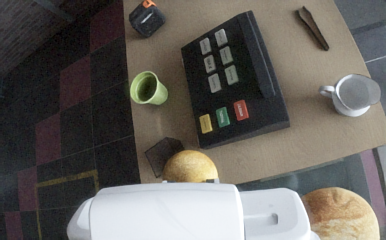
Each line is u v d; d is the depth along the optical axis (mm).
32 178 2443
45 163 2371
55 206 2193
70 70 2465
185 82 710
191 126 675
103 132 2073
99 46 2330
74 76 2410
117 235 88
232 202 89
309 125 546
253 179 578
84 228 165
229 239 86
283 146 563
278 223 165
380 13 1291
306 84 566
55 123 2406
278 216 173
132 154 1898
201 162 290
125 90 2056
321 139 528
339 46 544
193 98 641
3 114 3063
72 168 2168
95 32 2412
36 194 2365
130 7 880
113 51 2222
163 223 87
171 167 291
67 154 2233
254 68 459
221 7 709
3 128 2986
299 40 591
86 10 2566
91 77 2283
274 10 636
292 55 593
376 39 1292
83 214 186
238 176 595
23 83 2923
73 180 2135
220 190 94
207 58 618
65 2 2356
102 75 2219
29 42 2783
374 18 1307
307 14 593
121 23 2262
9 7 2135
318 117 540
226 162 615
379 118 476
